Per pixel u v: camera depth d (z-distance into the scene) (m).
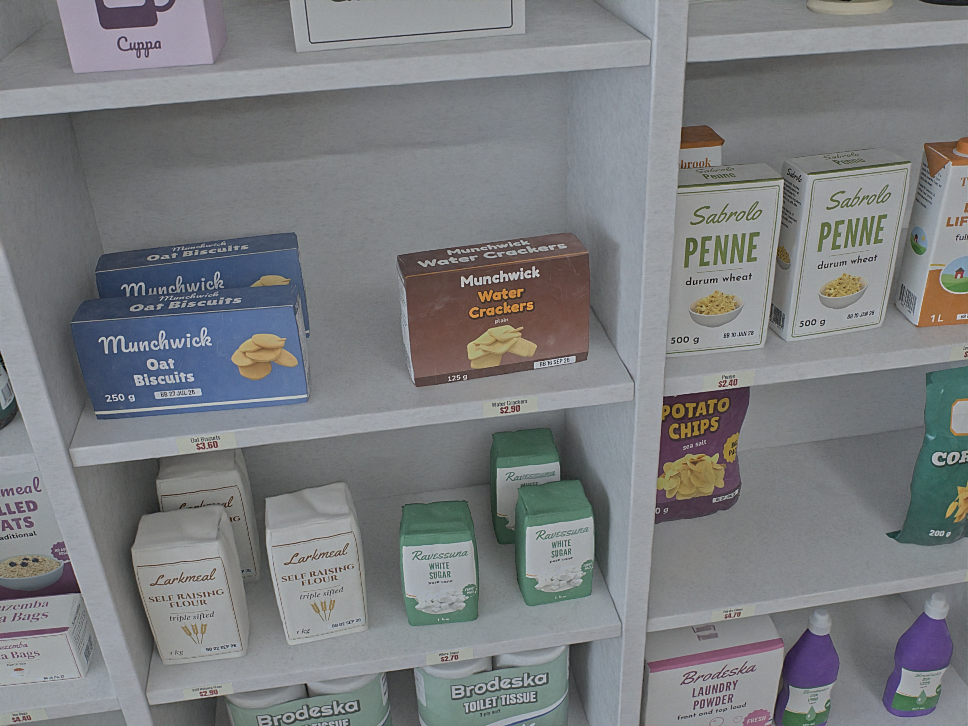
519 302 0.967
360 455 1.341
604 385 0.981
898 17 0.860
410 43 0.831
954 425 1.159
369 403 0.968
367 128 1.116
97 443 0.923
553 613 1.174
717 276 0.980
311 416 0.951
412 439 1.342
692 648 1.254
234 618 1.095
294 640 1.139
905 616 1.598
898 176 0.970
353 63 0.781
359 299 1.169
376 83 0.792
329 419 0.947
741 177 0.945
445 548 1.102
